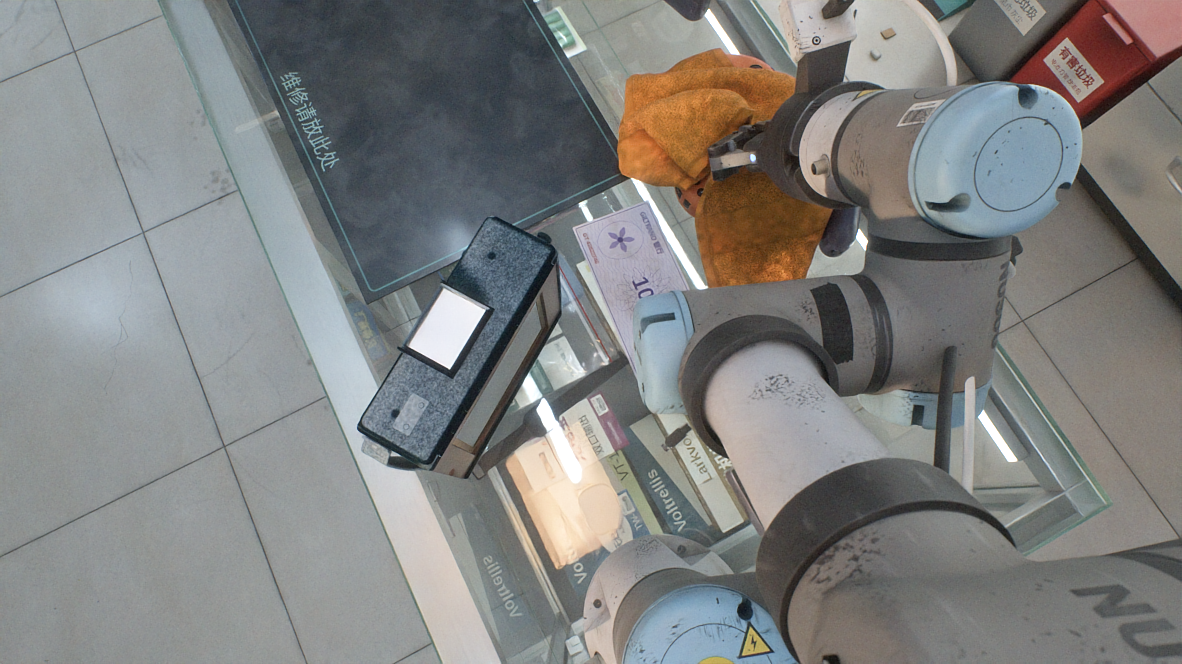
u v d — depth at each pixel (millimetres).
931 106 275
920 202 278
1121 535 1396
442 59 634
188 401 1490
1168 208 1382
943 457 248
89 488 1443
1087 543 1393
